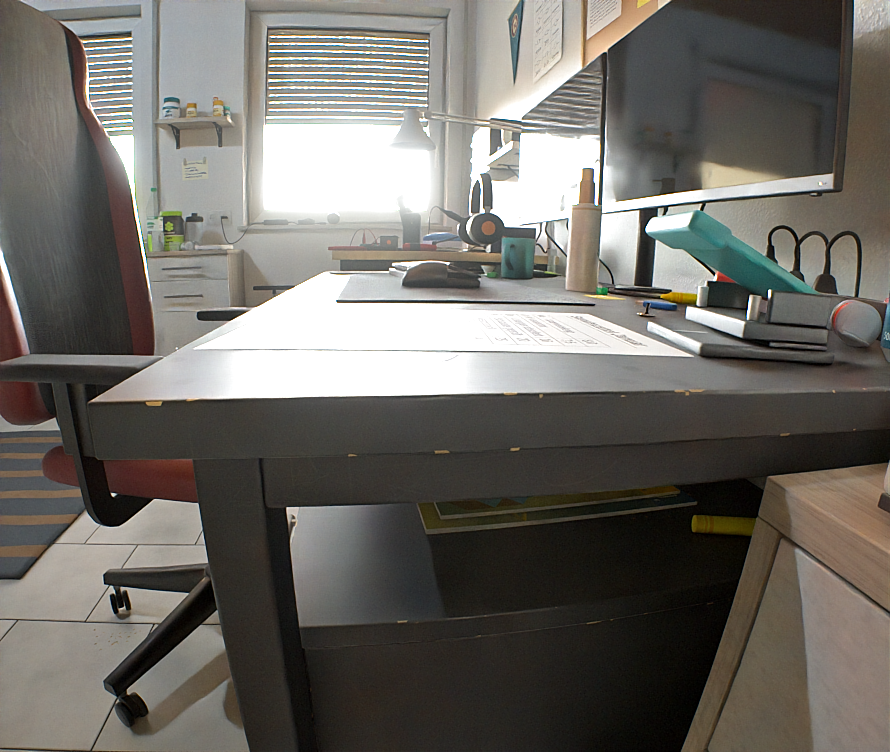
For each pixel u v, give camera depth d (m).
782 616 0.208
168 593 1.152
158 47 2.350
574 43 1.355
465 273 0.754
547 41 1.551
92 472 0.653
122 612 1.066
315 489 0.218
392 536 0.433
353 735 0.352
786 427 0.230
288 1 2.396
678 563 0.392
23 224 0.756
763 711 0.213
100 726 0.766
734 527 0.421
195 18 2.337
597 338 0.345
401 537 0.432
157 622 1.048
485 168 1.993
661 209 1.010
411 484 0.224
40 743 0.714
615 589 0.362
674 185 0.688
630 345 0.322
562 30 1.430
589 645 0.359
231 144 2.564
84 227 0.910
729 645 0.243
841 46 0.382
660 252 1.028
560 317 0.457
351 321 0.395
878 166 0.507
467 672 0.349
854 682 0.165
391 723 0.354
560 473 0.234
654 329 0.375
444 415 0.201
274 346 0.289
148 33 2.319
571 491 0.237
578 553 0.410
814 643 0.187
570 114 1.036
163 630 0.868
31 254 0.773
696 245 0.311
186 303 2.421
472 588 0.365
